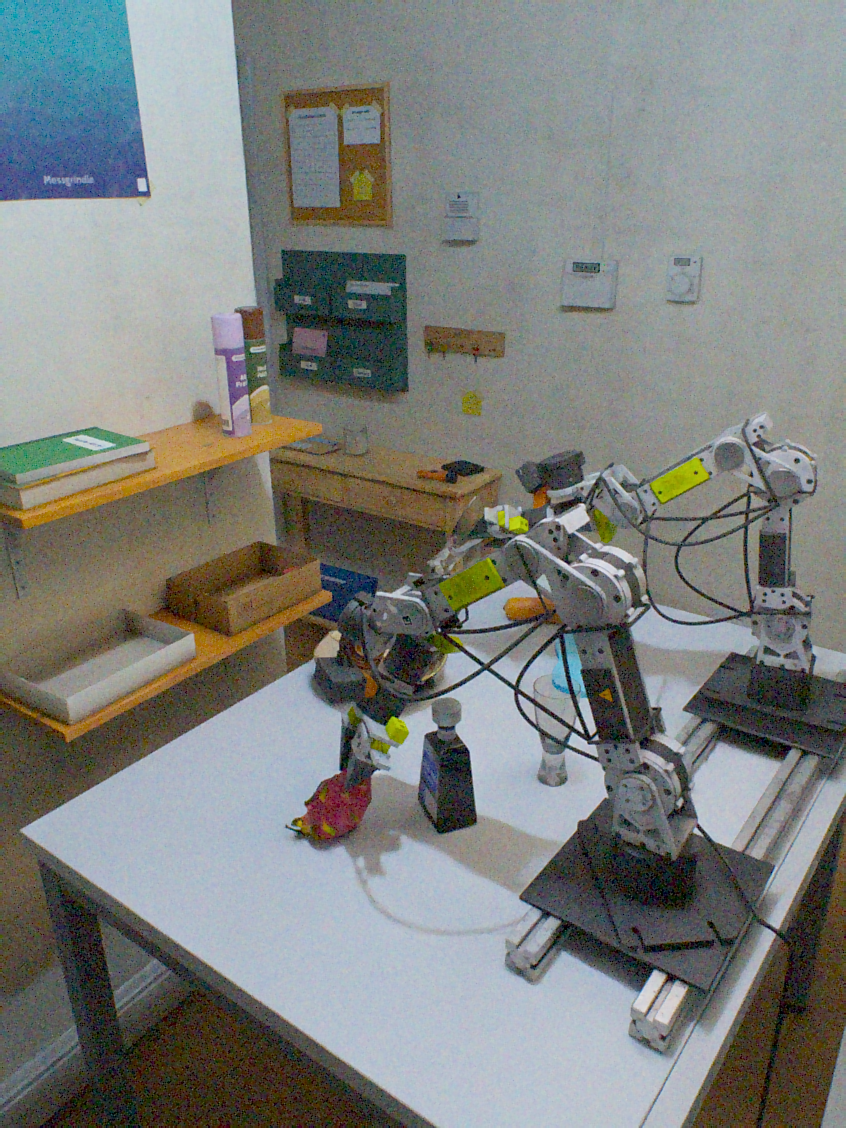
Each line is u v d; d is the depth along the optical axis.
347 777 1.173
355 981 1.002
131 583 1.640
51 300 1.394
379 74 2.719
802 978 1.894
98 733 1.655
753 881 1.072
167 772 1.363
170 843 1.216
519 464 2.879
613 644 0.977
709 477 1.328
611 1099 0.870
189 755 1.403
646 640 1.731
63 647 1.521
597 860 1.094
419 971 1.014
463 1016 0.958
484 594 1.028
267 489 1.874
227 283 1.668
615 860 1.064
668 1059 0.908
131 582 1.640
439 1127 0.847
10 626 1.460
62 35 1.316
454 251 2.766
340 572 3.420
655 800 0.985
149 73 1.445
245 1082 1.803
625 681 0.990
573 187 2.479
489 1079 0.891
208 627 1.632
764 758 1.375
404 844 1.208
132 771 1.367
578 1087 0.882
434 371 2.957
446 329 2.859
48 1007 1.702
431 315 2.892
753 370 2.354
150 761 1.390
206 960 1.032
